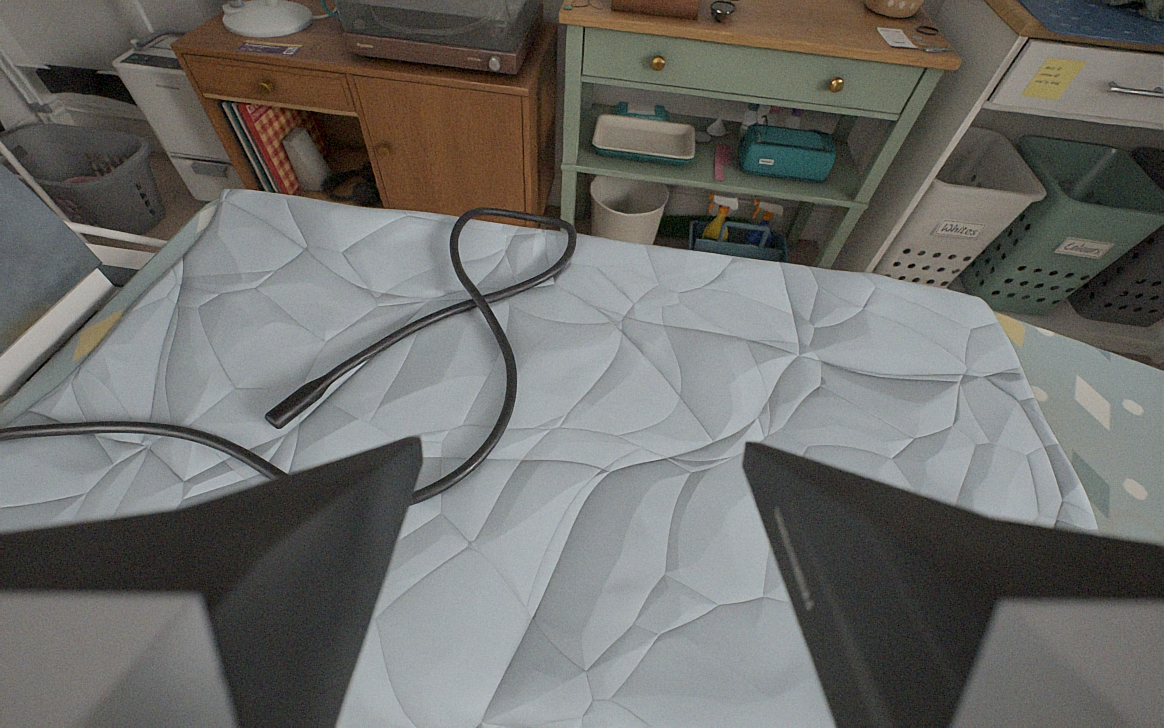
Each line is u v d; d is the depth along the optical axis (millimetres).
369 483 77
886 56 1087
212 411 354
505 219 1536
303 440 345
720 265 474
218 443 331
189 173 1693
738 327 432
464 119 1309
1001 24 1091
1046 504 346
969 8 1210
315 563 61
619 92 1634
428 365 389
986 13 1146
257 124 1483
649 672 272
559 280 452
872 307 451
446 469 338
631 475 343
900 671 56
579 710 258
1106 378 422
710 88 1202
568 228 481
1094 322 1620
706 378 396
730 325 432
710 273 469
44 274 373
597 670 271
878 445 368
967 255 1489
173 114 1529
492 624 283
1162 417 400
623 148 1394
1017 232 1471
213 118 1407
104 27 1701
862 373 409
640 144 1458
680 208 1909
